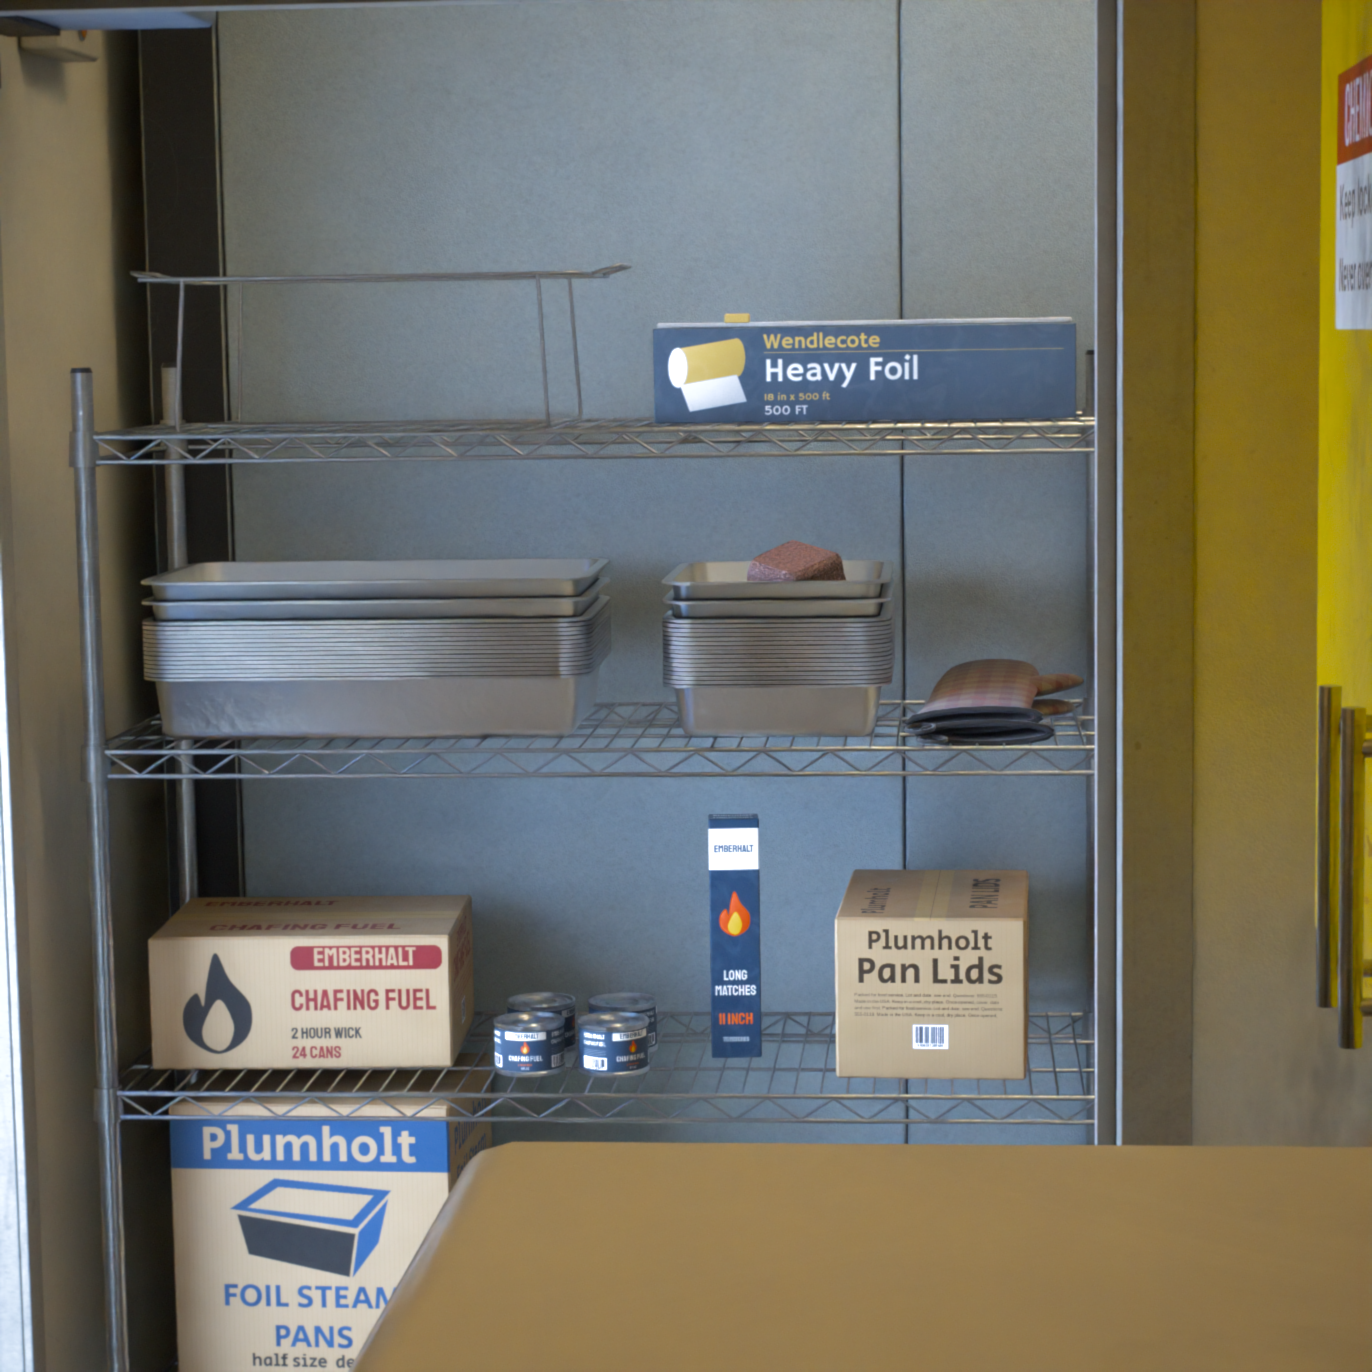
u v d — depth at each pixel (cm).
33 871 370.1
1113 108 219.8
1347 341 185.2
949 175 394.0
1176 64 213.5
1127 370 216.2
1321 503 198.5
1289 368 216.5
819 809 404.6
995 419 379.4
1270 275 215.8
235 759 410.2
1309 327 216.0
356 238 400.9
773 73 394.3
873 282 396.3
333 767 409.1
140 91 401.4
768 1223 28.6
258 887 411.8
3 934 359.3
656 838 406.8
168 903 413.5
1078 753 401.1
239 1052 377.5
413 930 378.4
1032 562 398.8
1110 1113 228.1
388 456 356.5
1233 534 218.1
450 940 375.7
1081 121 391.9
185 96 400.5
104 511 402.2
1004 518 398.4
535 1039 371.2
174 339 404.3
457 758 407.7
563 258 399.1
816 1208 29.0
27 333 368.9
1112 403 222.2
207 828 411.4
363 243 400.9
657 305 398.8
